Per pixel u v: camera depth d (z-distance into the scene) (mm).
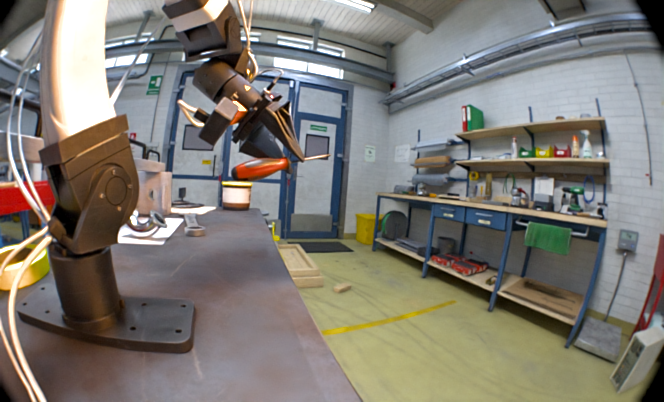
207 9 178
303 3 2774
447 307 1634
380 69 3766
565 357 638
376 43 3851
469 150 2460
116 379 70
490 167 2189
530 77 1505
